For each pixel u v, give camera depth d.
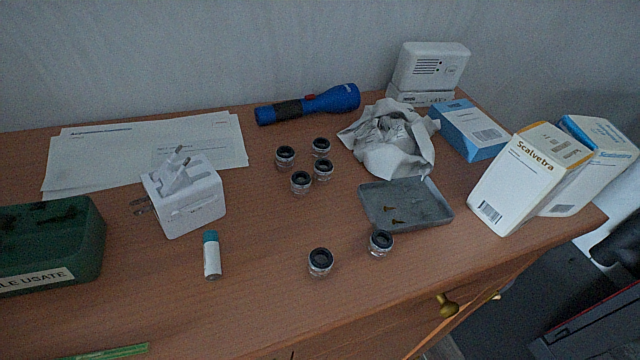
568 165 0.298
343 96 0.479
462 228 0.378
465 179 0.439
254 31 0.432
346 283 0.312
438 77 0.517
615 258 1.118
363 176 0.417
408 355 0.831
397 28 0.509
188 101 0.467
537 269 1.375
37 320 0.253
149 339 0.256
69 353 0.241
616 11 0.689
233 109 0.480
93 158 0.376
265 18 0.426
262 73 0.480
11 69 0.353
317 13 0.449
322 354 0.424
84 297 0.271
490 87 0.711
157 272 0.294
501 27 0.591
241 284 0.297
